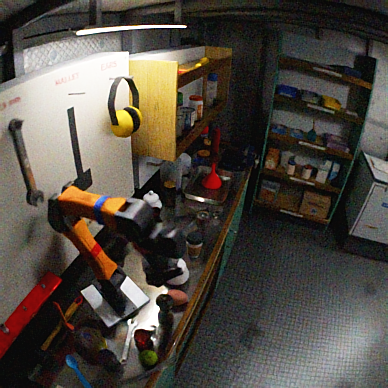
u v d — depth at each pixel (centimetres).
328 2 66.8
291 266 212.9
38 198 64.6
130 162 109.6
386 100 184.6
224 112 262.5
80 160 78.7
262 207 258.8
